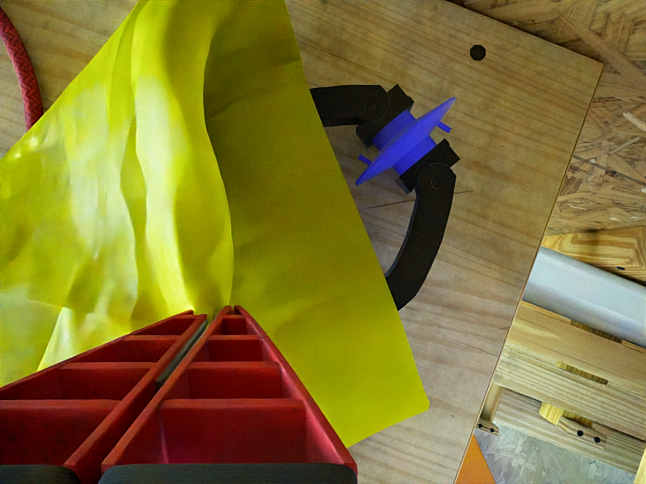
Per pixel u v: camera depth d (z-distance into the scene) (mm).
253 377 88
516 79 199
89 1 193
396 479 189
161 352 103
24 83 184
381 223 194
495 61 199
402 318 192
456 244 194
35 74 189
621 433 780
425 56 198
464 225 195
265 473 56
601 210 391
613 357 418
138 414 76
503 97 198
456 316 193
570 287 425
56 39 192
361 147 195
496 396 622
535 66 199
